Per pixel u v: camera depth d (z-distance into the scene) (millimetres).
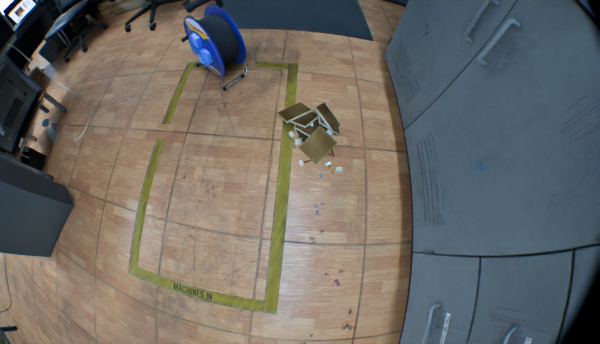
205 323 541
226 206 727
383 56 1038
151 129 870
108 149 834
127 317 514
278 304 579
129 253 638
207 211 719
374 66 1000
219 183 762
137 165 797
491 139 285
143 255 640
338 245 659
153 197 739
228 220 706
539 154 151
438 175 481
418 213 557
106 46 1246
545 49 105
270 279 617
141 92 972
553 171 114
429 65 529
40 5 738
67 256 592
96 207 712
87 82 1073
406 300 544
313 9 1238
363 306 556
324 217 703
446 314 282
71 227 659
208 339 512
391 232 664
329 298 581
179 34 1174
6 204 299
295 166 784
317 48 1053
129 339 466
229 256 653
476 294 223
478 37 288
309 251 656
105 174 780
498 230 228
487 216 270
